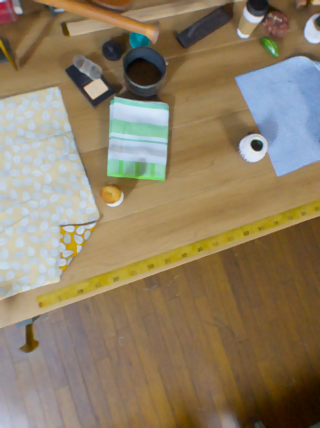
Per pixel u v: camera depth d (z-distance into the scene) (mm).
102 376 1515
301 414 1636
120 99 759
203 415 1562
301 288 1725
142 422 1515
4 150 732
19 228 715
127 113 771
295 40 892
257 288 1687
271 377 1637
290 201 826
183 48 836
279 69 871
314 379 1670
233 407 1588
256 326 1660
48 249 719
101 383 1510
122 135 764
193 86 826
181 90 819
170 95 813
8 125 741
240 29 840
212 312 1634
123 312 1568
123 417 1505
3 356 1462
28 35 777
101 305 1556
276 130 846
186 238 771
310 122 864
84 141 764
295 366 1664
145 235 757
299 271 1736
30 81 763
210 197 794
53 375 1483
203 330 1615
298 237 1761
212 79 837
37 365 1478
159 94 809
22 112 750
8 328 1480
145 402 1529
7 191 722
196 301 1629
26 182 731
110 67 798
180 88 820
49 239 722
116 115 760
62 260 712
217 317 1635
